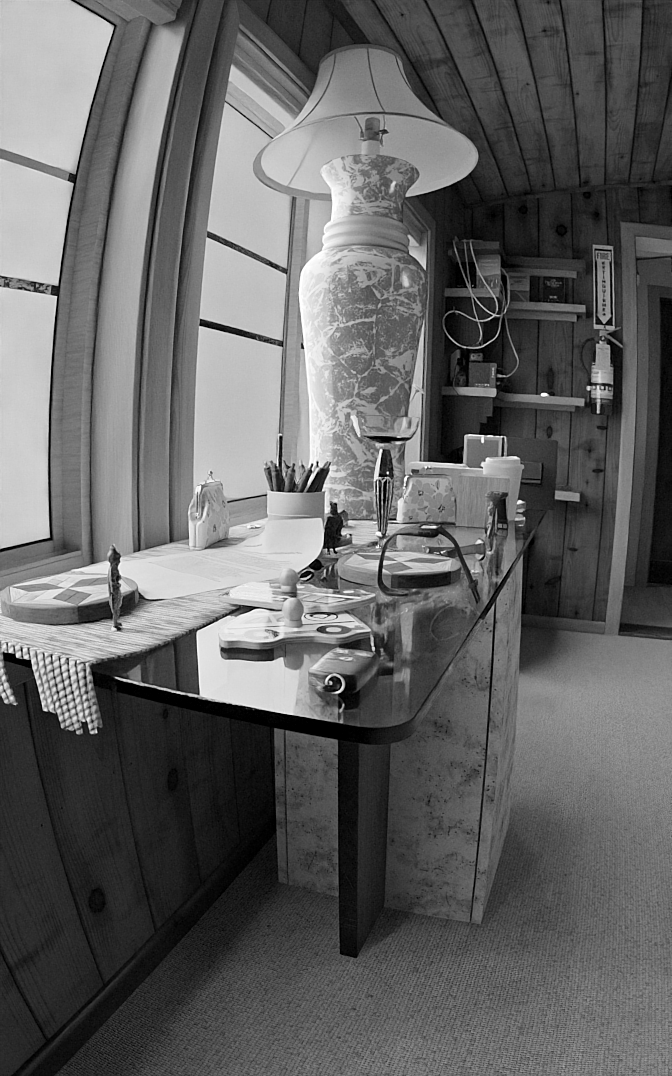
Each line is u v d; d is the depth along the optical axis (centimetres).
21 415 83.6
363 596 62.8
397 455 133.4
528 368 311.8
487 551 99.7
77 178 81.4
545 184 277.8
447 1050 84.2
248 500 156.7
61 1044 69.3
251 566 82.2
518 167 255.9
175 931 105.5
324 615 59.4
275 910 120.4
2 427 80.2
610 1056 79.3
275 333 159.9
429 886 119.8
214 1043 81.9
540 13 130.8
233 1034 84.7
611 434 306.5
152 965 97.1
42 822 75.3
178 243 90.2
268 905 121.8
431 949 110.8
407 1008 94.6
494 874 134.1
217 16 79.6
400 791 117.2
